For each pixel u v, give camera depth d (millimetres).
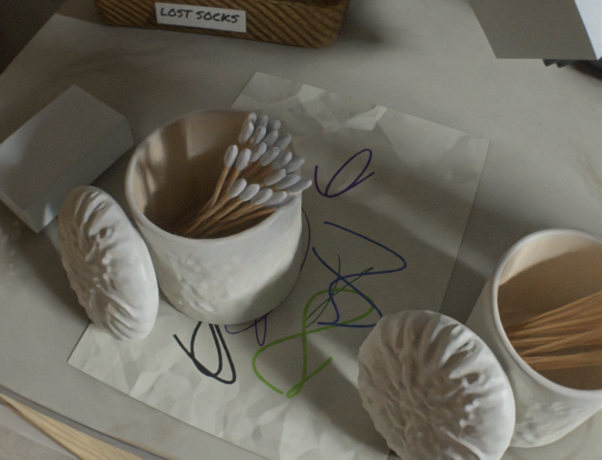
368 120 489
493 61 540
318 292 399
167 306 391
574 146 481
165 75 521
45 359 365
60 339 374
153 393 356
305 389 360
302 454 337
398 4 588
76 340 375
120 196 443
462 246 422
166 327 382
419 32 561
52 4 963
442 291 400
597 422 345
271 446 339
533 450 337
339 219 433
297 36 527
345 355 374
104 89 512
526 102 509
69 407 347
